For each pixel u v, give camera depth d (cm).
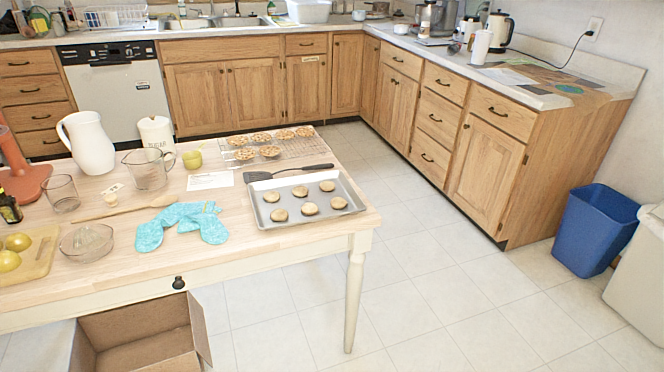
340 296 176.2
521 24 225.1
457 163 214.6
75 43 228.9
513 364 148.8
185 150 140.2
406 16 333.4
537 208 193.7
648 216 148.3
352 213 108.8
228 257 95.3
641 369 147.4
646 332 159.4
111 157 124.0
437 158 232.6
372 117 314.0
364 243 114.6
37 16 241.7
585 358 151.4
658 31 158.1
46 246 94.2
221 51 266.1
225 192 117.5
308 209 108.7
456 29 241.9
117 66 247.2
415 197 248.2
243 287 178.9
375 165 282.9
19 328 88.5
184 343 152.2
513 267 195.4
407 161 287.3
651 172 171.1
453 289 181.7
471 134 199.6
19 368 140.2
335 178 126.2
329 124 344.6
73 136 115.1
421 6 263.8
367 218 108.4
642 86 168.3
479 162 197.0
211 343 153.1
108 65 241.9
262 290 177.8
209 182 121.9
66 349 148.0
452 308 171.9
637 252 156.1
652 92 164.9
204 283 102.5
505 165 180.6
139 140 287.1
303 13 279.8
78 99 249.2
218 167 130.3
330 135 325.2
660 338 154.0
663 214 146.6
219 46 263.8
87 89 247.9
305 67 295.9
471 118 196.7
